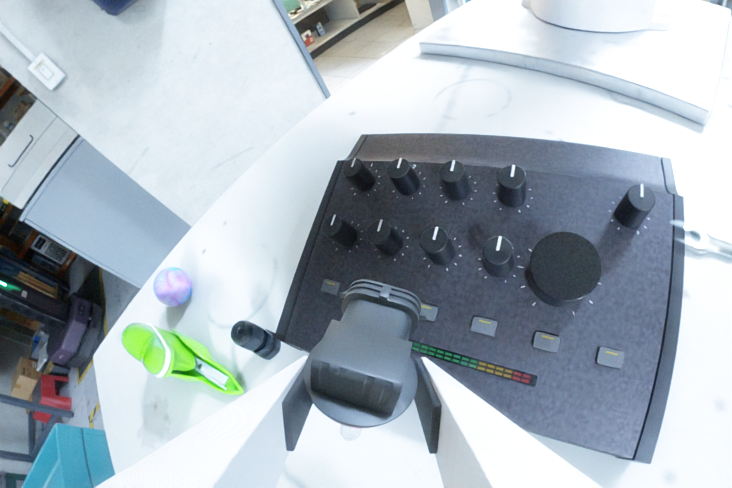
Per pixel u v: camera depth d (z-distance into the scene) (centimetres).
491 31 27.2
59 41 58.1
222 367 20.4
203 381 20.2
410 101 27.6
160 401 22.0
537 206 13.1
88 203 103.3
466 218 14.4
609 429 9.9
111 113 84.5
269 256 24.3
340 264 16.8
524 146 15.1
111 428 23.0
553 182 12.9
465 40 27.7
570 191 12.5
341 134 28.7
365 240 16.5
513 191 12.3
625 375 10.1
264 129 132.6
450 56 29.7
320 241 17.8
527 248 12.9
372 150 19.1
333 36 244.5
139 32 74.7
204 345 22.4
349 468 15.2
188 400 21.0
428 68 29.7
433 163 15.8
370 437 15.6
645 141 17.1
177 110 101.5
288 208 26.2
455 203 14.8
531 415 11.4
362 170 15.8
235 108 117.5
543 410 11.2
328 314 16.5
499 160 15.3
